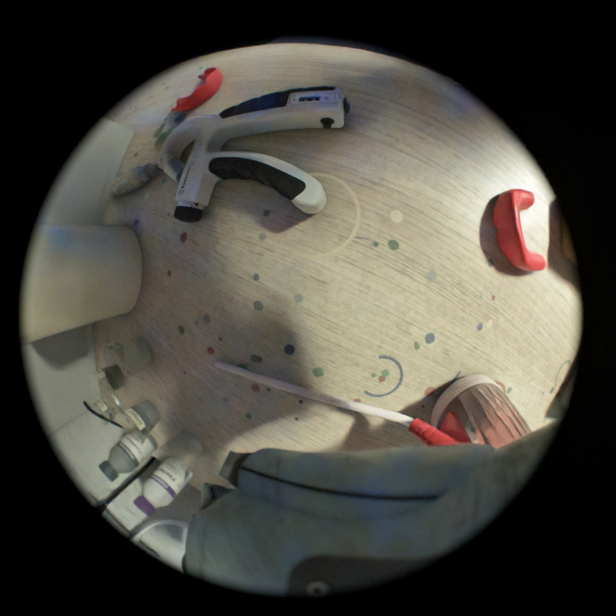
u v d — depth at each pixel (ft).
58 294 0.289
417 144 0.338
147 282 0.583
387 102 0.320
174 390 0.651
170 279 0.556
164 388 0.666
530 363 0.361
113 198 0.568
